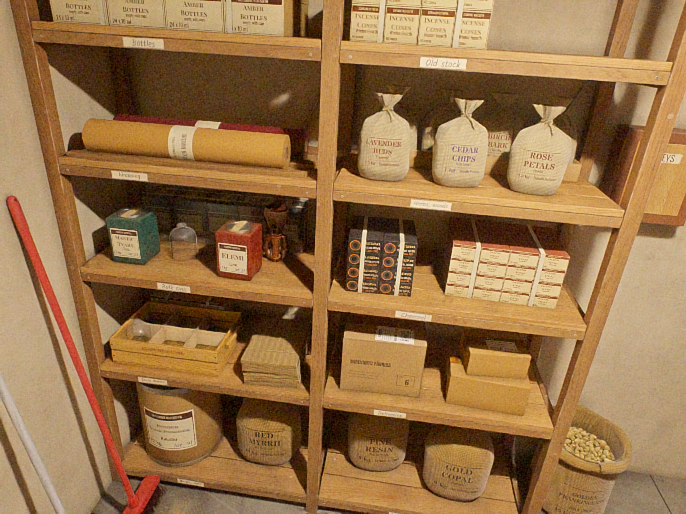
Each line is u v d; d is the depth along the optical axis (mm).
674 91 1099
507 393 1564
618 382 1966
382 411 1613
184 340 1803
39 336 1446
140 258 1553
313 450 1730
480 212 1281
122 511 1835
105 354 1806
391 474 1944
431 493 1873
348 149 1662
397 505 1816
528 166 1269
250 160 1343
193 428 1860
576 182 1461
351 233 1443
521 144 1268
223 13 1190
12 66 1241
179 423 1822
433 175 1343
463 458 1738
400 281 1458
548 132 1244
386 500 1833
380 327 1633
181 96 1711
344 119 1622
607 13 1436
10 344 1336
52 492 1364
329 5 1119
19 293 1348
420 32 1163
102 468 1869
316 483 1799
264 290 1477
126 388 1985
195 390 1797
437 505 1826
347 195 1311
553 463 1607
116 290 1833
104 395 1755
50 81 1323
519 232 1545
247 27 1195
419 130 1651
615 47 1428
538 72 1122
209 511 1856
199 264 1599
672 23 1425
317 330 1508
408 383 1620
